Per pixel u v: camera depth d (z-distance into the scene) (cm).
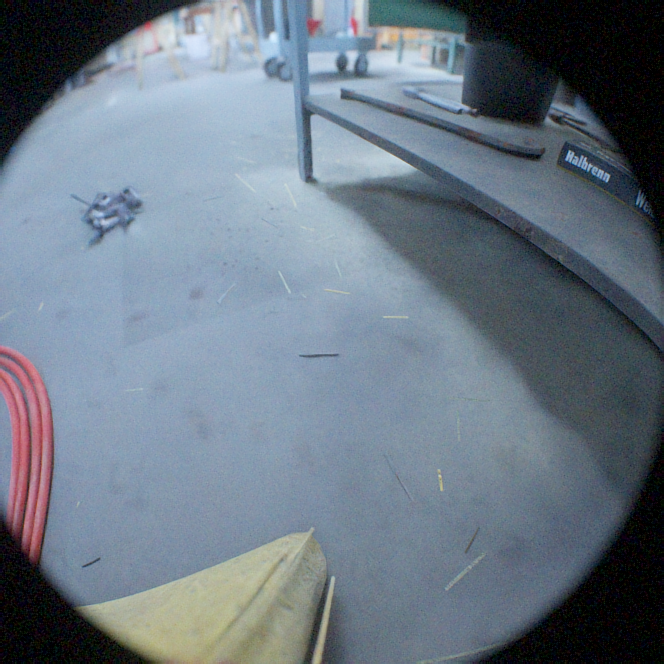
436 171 38.9
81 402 40.6
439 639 23.6
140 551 29.1
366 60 196.5
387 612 25.5
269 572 18.0
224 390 41.4
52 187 94.9
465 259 58.0
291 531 30.4
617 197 33.4
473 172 37.2
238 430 37.7
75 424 38.4
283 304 51.7
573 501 30.3
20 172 116.3
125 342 47.5
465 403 38.9
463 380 41.1
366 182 80.6
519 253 59.1
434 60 258.7
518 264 56.8
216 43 251.6
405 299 51.4
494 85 51.3
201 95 177.5
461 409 38.4
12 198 94.9
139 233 68.7
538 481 32.1
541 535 28.5
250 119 128.1
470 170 37.6
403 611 25.5
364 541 29.6
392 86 172.7
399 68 230.6
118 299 54.1
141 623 14.7
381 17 156.2
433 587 26.6
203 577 23.4
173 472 34.5
